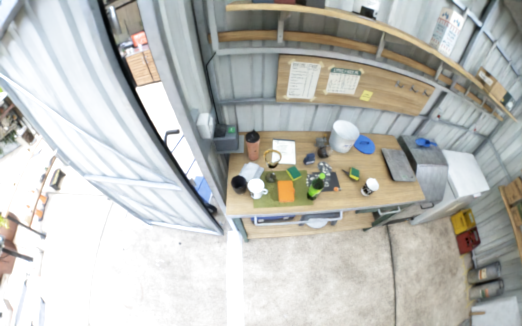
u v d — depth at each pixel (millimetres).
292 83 921
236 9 406
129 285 1383
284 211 942
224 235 1744
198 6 524
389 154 1141
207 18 611
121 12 2751
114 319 1139
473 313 907
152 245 1639
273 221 1607
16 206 1520
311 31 700
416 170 1130
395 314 1276
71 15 134
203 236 1729
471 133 1188
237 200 969
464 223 1511
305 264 1609
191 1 510
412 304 1297
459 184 1123
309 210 947
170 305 1343
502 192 888
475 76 580
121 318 1168
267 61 852
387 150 1161
